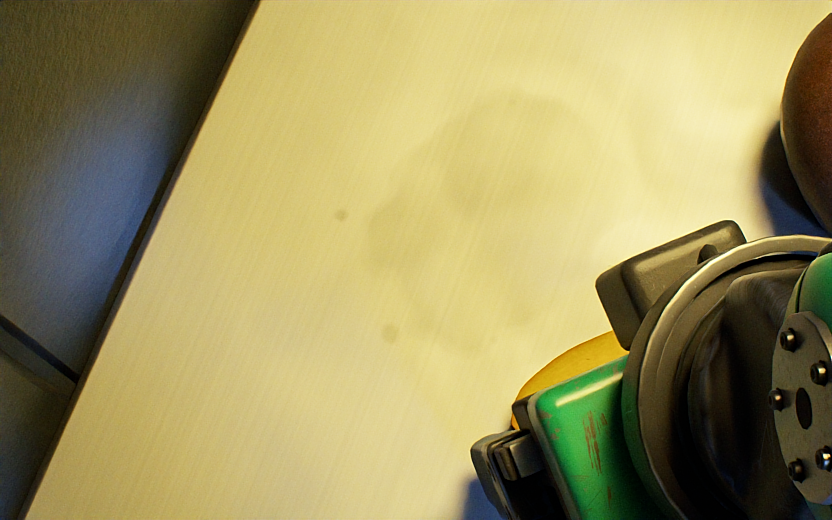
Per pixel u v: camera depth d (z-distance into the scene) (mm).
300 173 386
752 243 228
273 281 377
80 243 352
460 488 358
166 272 378
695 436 214
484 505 356
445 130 389
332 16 401
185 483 360
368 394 366
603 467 245
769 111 388
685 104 390
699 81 392
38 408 362
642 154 385
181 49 374
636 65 394
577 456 245
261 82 395
